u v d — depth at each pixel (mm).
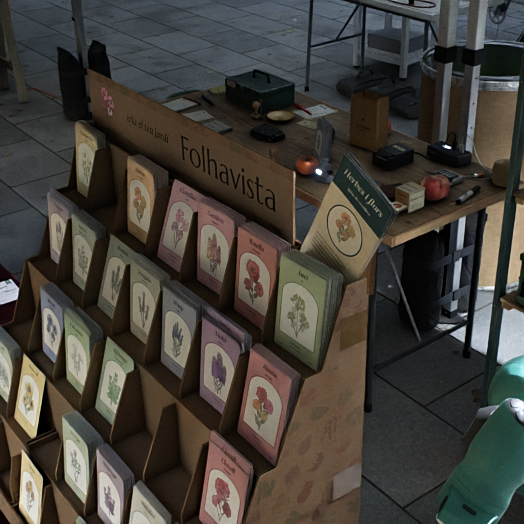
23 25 7774
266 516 1221
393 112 5680
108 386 1483
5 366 1689
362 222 1108
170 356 1393
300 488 1244
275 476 1199
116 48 7091
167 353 1400
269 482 1196
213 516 1261
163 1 8433
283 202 1246
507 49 3701
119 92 1555
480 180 2969
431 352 3399
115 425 1428
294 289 1190
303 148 3247
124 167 1580
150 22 7769
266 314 1233
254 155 1268
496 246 3680
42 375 1598
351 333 1181
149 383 1399
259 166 1267
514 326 3539
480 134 3454
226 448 1218
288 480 1220
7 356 1667
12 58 5890
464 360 3349
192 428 1316
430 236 3320
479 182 2955
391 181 2978
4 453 1718
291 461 1208
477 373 3278
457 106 3448
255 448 1240
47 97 6094
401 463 2871
